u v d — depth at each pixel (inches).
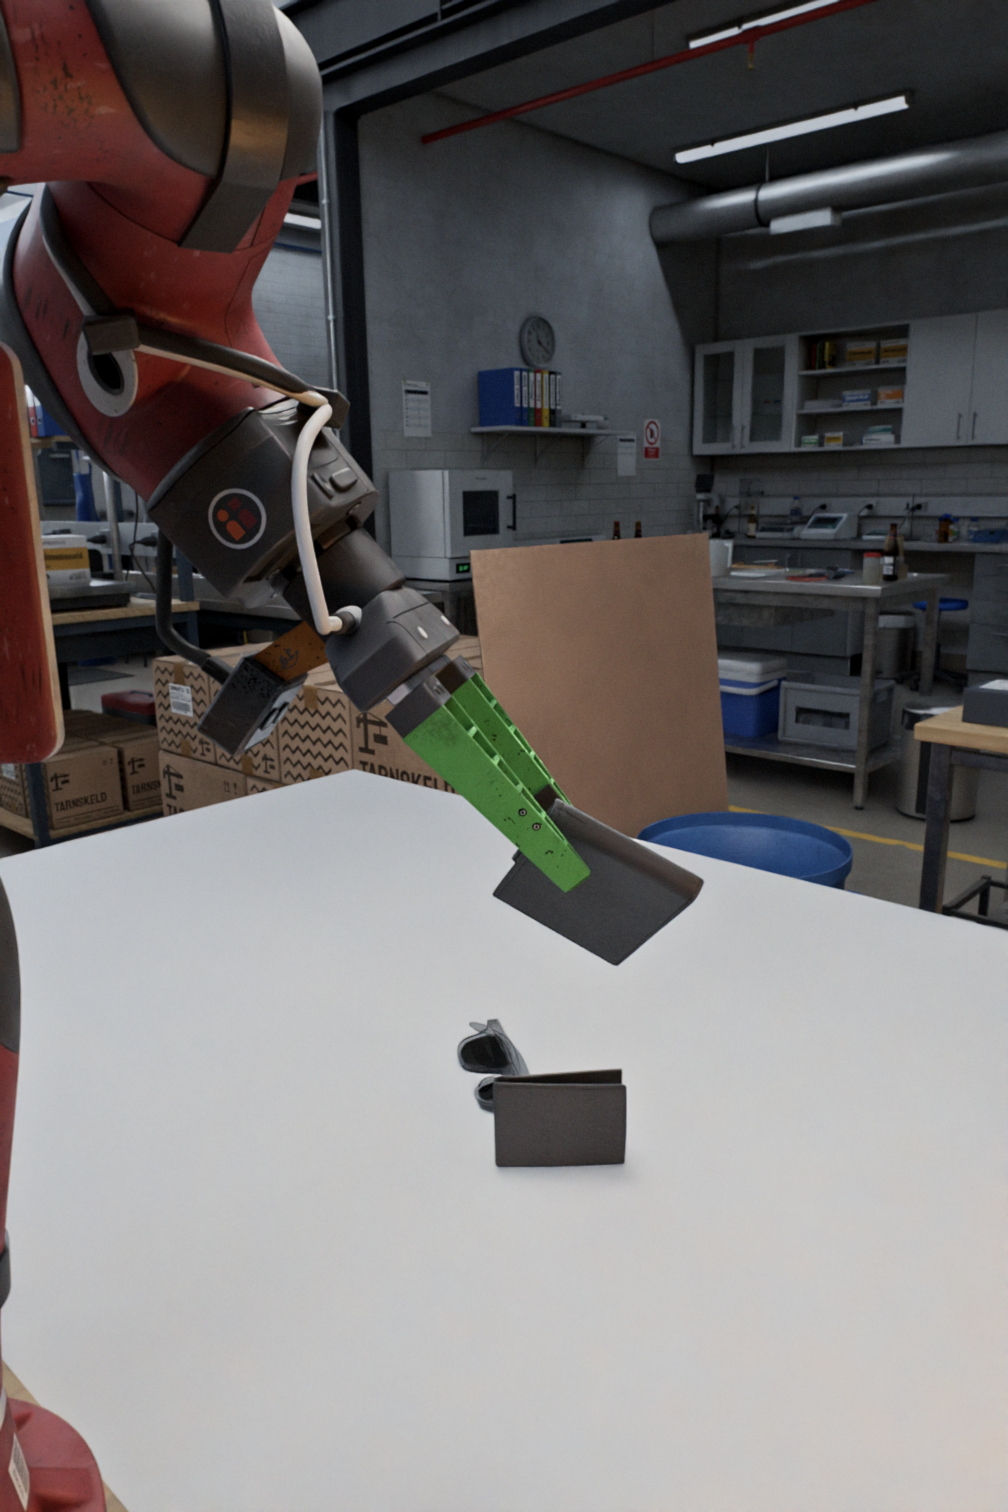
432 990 45.28
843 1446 23.54
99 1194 32.43
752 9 190.22
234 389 17.42
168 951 49.54
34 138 12.09
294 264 347.23
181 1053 40.52
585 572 86.10
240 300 17.10
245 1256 29.71
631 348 289.58
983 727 90.55
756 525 309.41
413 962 47.99
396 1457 23.45
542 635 82.58
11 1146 19.50
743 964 47.25
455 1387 25.26
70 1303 28.07
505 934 50.83
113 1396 25.15
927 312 276.47
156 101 12.67
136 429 17.37
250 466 16.48
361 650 17.44
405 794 74.33
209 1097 37.55
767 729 193.11
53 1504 21.03
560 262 264.12
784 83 225.89
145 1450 23.72
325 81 212.13
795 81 224.85
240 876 59.04
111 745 155.26
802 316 298.82
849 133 259.07
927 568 288.99
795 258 297.00
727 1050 40.10
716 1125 35.43
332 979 46.45
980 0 187.87
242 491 16.47
